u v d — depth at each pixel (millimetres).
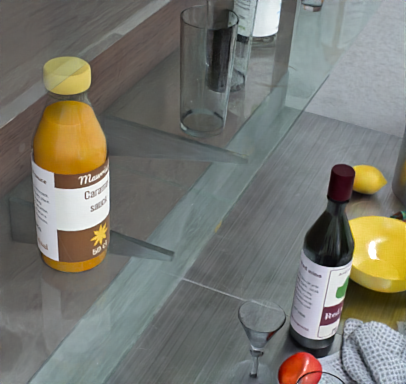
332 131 1786
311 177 1631
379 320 1303
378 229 1430
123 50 1015
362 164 1683
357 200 1575
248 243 1443
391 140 1770
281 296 1334
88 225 721
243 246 1436
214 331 1259
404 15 1659
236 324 1274
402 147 1547
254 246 1438
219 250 1422
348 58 1761
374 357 1176
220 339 1245
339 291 1174
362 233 1429
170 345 1228
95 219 723
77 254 735
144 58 1080
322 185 1610
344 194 1091
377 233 1433
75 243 727
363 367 1191
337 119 1850
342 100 1820
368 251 1425
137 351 1214
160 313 1284
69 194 695
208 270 1376
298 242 1455
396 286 1304
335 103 1831
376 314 1314
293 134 1765
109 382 1162
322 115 1861
